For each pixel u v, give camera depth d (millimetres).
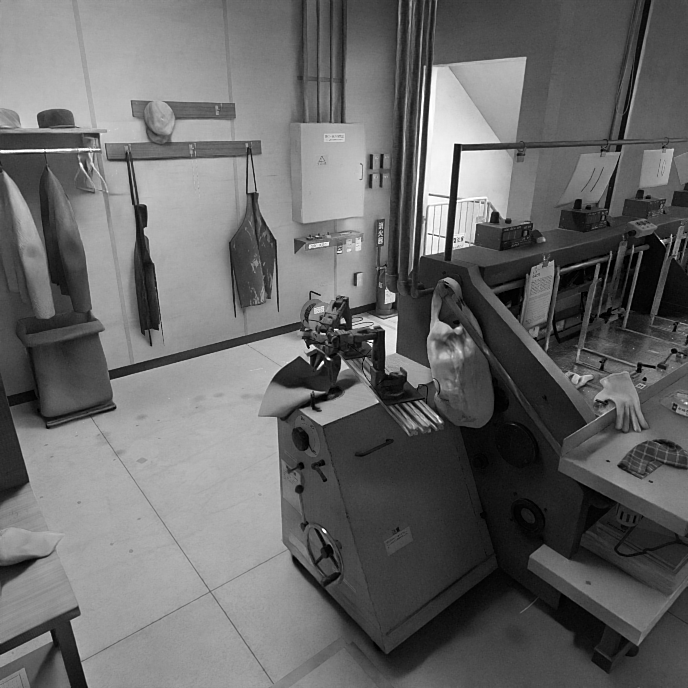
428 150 4498
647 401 1880
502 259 1978
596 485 1494
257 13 3545
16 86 2864
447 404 1931
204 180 3674
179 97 3402
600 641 1874
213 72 3486
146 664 1778
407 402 1808
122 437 3036
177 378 3729
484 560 2042
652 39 4049
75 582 2088
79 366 3095
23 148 2970
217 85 3528
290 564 2183
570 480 1733
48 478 2686
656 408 1834
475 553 2026
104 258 3422
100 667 1767
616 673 1766
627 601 1659
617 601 1659
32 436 3036
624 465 1505
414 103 1733
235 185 3826
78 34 2963
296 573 2141
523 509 1914
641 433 1686
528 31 3464
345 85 4084
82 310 2866
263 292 4119
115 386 3609
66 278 2780
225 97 3586
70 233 2689
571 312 3007
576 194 2474
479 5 3691
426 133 1732
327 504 1817
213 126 3596
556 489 1785
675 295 2578
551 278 2102
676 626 1933
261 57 3655
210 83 3496
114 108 3191
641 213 2844
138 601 2009
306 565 2066
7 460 1379
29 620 1039
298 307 4531
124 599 2017
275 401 1829
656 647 1855
